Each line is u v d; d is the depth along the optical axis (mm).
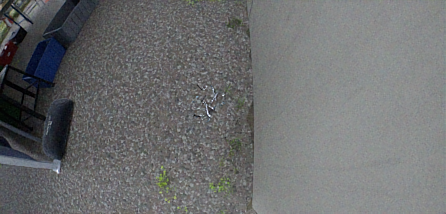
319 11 255
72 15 929
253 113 857
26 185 604
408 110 88
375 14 121
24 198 557
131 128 815
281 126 467
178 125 828
